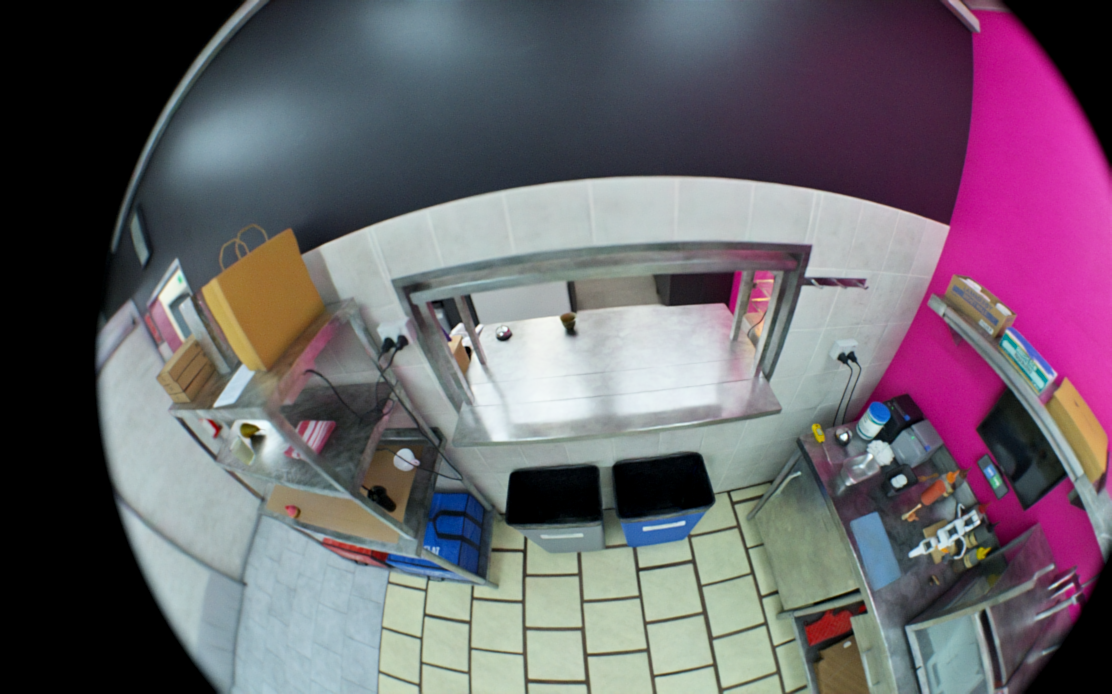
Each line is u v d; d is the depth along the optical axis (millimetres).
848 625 878
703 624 1221
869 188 664
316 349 540
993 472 544
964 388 761
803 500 1080
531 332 1439
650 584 1430
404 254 682
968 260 671
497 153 570
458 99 465
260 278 395
